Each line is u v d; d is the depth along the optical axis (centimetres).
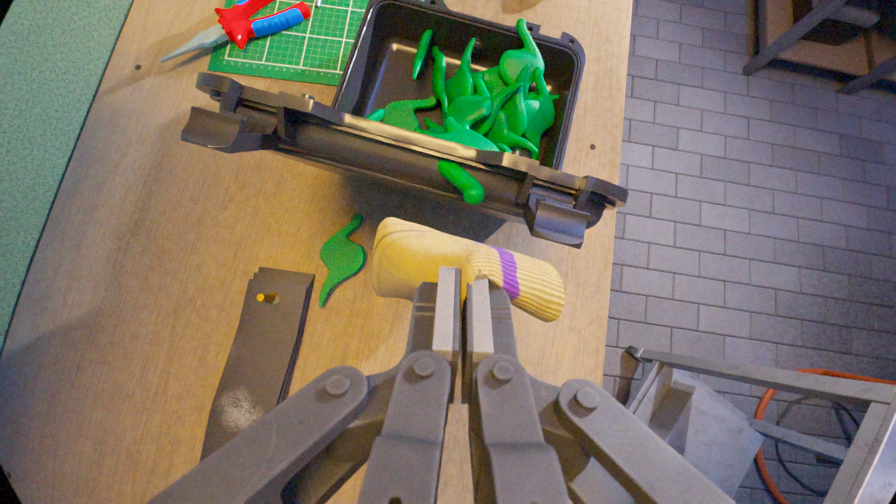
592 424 7.9
